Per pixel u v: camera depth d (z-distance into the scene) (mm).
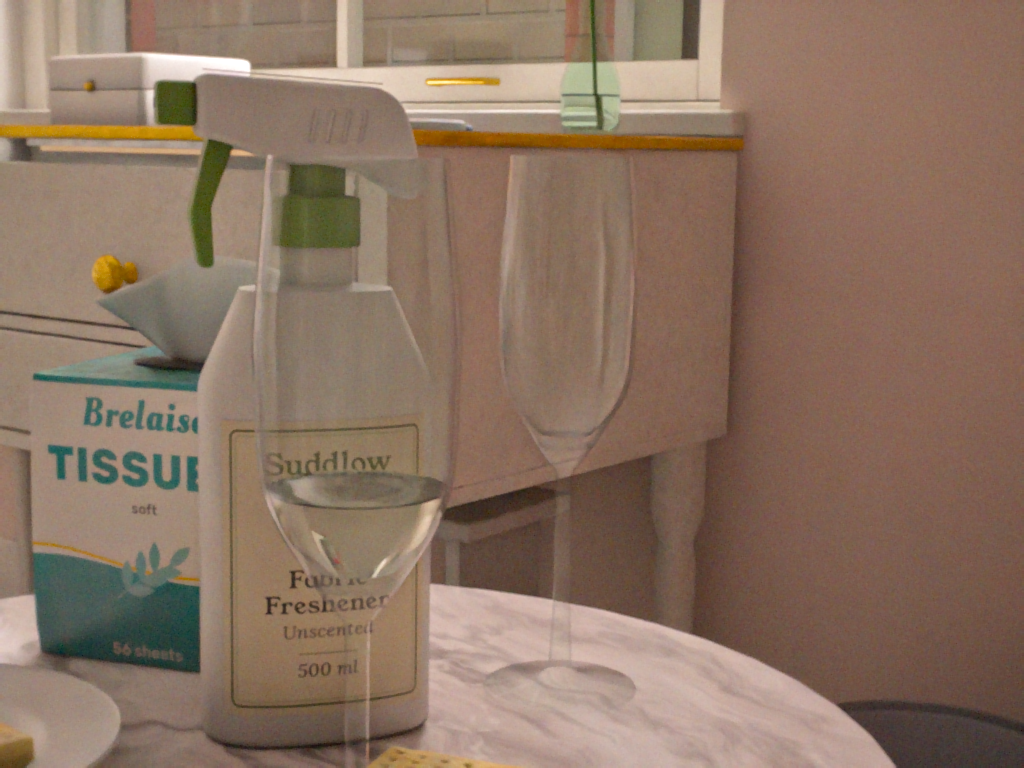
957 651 1542
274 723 595
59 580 697
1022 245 1461
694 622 1722
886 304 1548
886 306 1548
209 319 716
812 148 1578
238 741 597
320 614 592
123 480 679
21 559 2321
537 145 1320
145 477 675
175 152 2056
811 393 1607
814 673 1639
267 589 587
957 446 1519
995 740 1438
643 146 1445
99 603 692
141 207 1364
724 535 1687
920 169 1513
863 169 1548
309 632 592
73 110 1880
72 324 1439
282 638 590
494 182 1293
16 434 1508
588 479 1787
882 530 1576
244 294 586
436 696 658
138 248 1372
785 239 1606
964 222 1492
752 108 1614
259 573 586
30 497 2303
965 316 1501
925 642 1561
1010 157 1459
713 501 1691
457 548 1530
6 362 1505
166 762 584
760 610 1670
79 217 1416
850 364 1578
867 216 1550
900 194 1527
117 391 675
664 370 1529
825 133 1568
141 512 678
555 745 607
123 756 590
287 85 575
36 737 575
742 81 1617
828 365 1592
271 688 593
